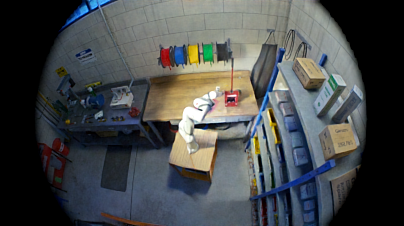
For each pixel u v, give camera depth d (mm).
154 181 2297
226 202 2036
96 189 2229
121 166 2453
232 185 2167
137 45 1658
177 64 1653
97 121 1922
